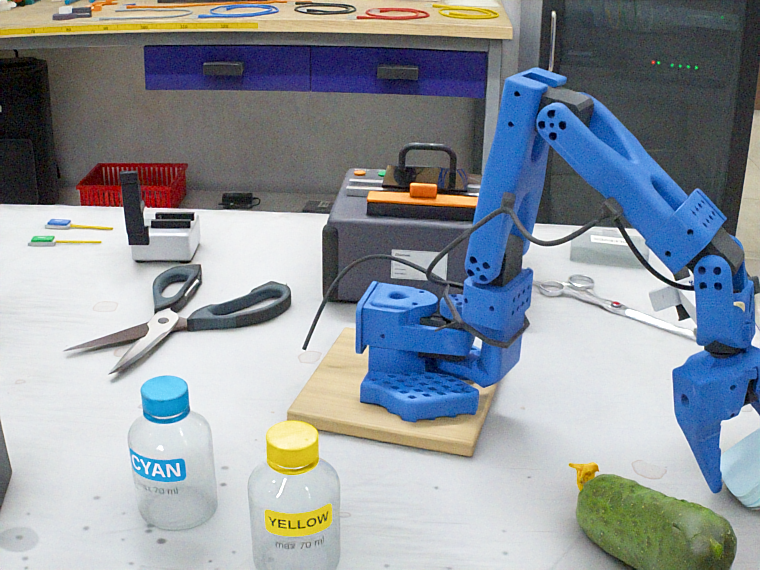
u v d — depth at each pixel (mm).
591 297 876
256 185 2948
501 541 570
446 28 2085
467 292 644
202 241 1000
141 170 2954
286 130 2862
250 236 1014
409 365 698
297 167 2912
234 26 2119
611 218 555
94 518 580
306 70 2196
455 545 567
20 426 672
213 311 832
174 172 2856
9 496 594
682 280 636
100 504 594
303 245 993
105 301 866
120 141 2916
